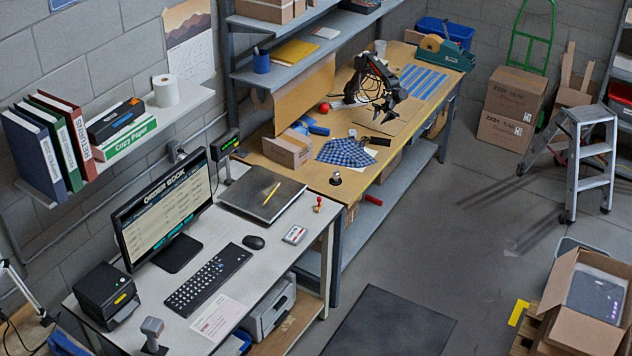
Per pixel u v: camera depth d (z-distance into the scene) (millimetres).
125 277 2138
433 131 4648
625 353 2504
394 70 3800
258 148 3107
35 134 1615
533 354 2604
